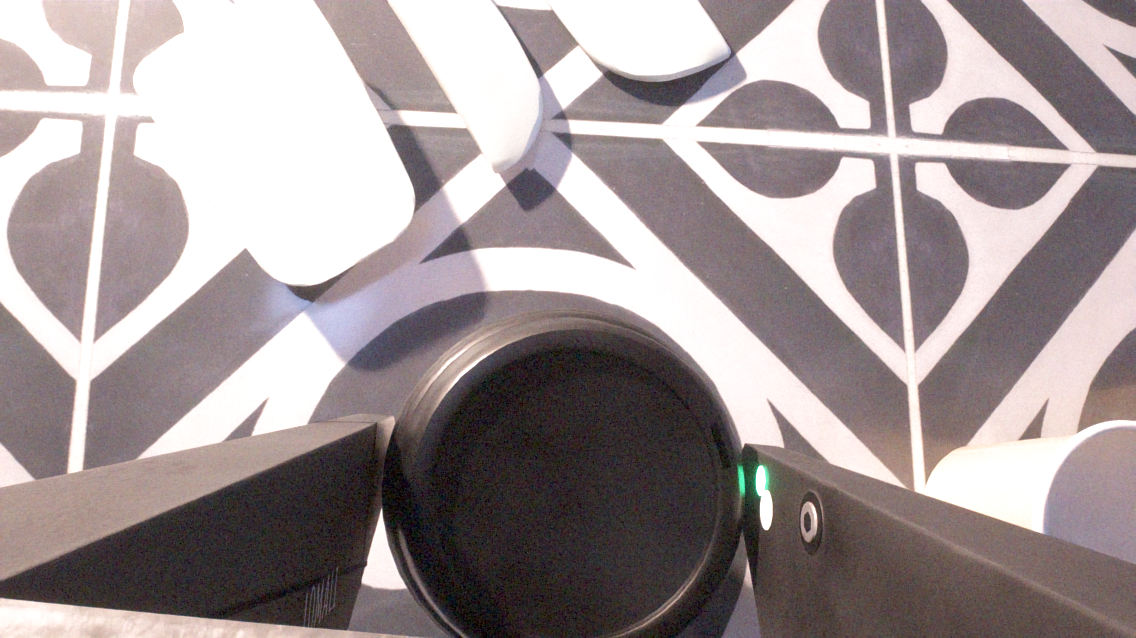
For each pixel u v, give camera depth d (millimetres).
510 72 227
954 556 62
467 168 232
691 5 245
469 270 227
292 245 206
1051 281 256
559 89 241
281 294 218
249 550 69
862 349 242
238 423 210
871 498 83
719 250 240
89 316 209
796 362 238
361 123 213
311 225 209
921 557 68
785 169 248
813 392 237
